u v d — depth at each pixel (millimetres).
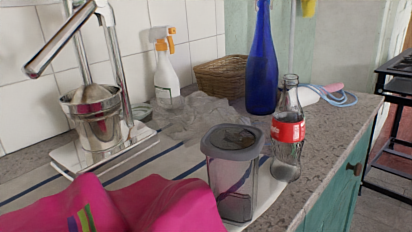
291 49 1379
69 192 383
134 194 441
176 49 892
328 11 1642
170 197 355
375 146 2162
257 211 391
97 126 502
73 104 466
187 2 882
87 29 664
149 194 438
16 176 515
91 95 494
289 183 445
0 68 548
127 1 726
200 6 929
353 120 635
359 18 1543
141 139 561
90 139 512
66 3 439
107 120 509
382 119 2296
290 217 378
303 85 719
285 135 407
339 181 614
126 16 734
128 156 539
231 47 1122
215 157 323
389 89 1410
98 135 510
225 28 1065
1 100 562
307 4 1376
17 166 548
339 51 1682
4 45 544
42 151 600
